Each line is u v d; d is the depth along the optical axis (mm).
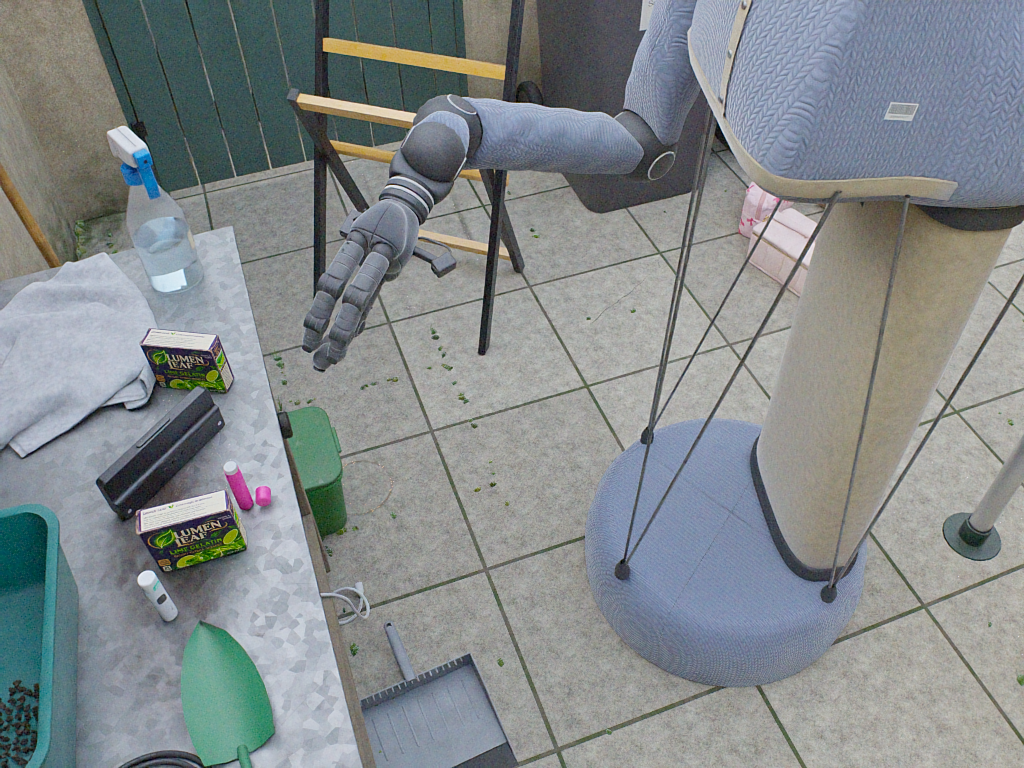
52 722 687
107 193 2663
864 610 1755
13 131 2229
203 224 2667
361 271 938
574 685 1665
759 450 1732
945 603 1760
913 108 845
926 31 786
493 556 1860
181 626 826
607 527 1698
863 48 795
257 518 907
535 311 2371
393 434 2092
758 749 1574
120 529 901
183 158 2656
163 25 2367
